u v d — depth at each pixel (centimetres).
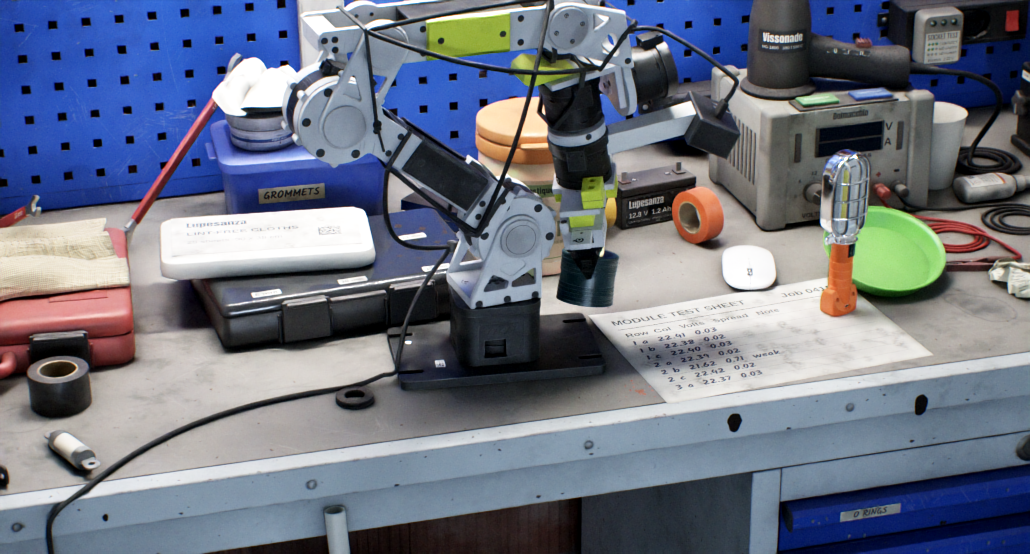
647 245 255.5
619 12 215.3
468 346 225.0
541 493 220.5
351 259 236.0
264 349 232.2
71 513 205.1
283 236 238.4
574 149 221.0
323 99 208.6
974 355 229.2
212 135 257.3
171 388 224.4
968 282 245.4
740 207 265.4
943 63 281.2
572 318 235.8
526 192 222.3
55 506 204.3
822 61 258.5
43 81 259.4
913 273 245.0
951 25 279.2
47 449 213.1
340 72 209.9
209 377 226.5
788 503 229.5
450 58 206.8
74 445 209.4
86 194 266.5
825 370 226.4
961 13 279.1
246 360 229.9
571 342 230.6
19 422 218.1
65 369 222.1
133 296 244.3
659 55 221.0
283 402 221.4
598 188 219.6
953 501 232.4
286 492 210.3
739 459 225.2
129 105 263.4
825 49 258.0
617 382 224.6
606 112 280.5
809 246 254.8
